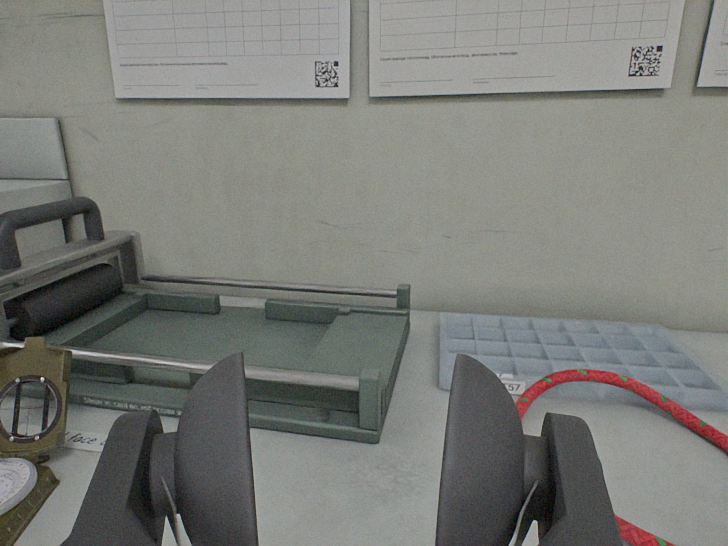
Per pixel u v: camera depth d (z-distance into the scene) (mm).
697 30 462
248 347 480
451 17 498
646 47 469
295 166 588
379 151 561
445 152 545
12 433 337
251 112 580
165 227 653
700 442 354
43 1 596
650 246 527
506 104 517
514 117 519
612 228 530
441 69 514
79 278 512
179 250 658
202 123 598
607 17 468
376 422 348
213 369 88
